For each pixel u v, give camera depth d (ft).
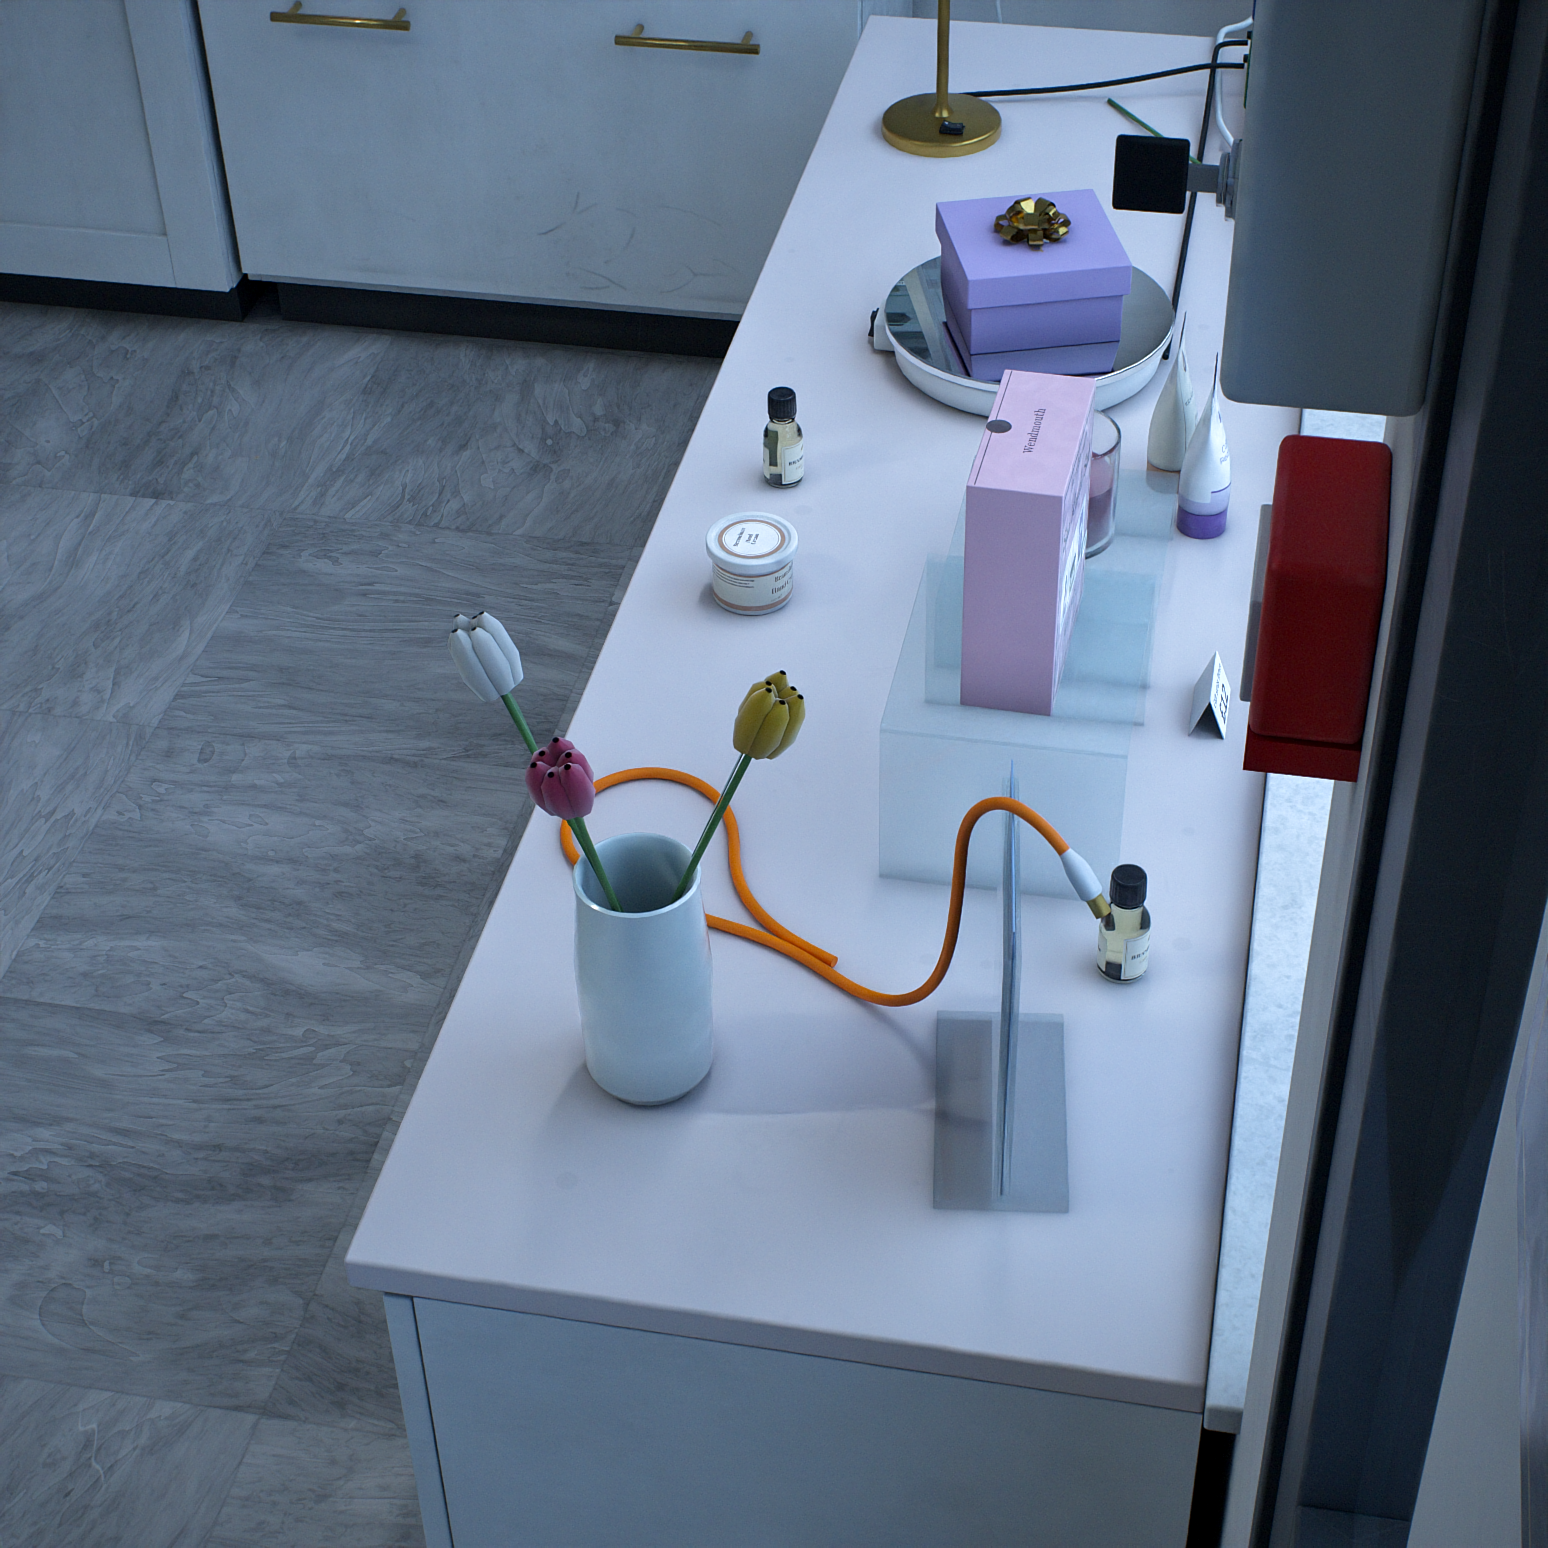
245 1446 6.968
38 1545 6.745
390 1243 5.137
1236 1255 4.983
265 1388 7.111
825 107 10.165
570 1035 5.564
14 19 10.556
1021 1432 5.029
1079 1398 4.932
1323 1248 2.932
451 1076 5.478
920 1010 5.603
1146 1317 4.965
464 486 10.473
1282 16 2.336
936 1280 5.042
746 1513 5.366
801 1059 5.498
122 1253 7.481
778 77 10.125
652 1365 5.123
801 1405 5.109
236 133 10.742
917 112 8.745
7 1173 7.721
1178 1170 5.245
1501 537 2.097
